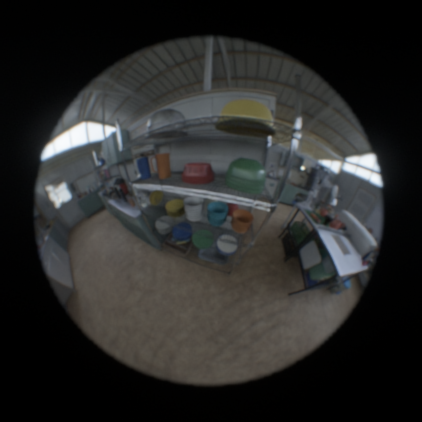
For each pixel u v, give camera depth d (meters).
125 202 1.078
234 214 0.660
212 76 0.739
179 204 0.809
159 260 1.250
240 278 1.072
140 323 0.415
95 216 1.924
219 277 1.102
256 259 1.308
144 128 0.676
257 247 1.507
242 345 0.299
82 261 0.667
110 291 0.587
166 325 0.496
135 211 0.912
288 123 1.638
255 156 0.614
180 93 1.319
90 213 1.845
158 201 0.945
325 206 2.267
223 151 0.679
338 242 0.419
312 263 0.613
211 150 0.703
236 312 0.681
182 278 1.064
